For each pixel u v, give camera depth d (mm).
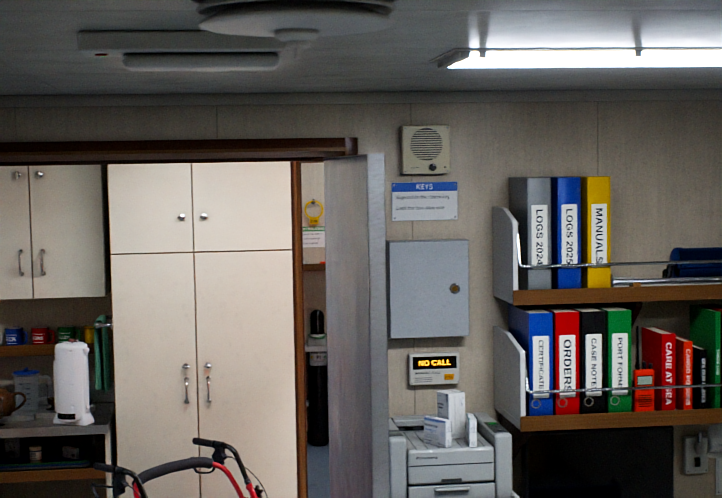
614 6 1846
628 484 3921
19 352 5658
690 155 4034
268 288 5392
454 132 3933
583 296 3733
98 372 5399
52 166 5434
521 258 3805
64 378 5291
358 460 3133
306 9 1428
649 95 3996
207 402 5393
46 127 3778
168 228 5320
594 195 3732
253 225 5364
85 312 5814
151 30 2062
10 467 5323
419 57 2668
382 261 2824
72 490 5868
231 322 5383
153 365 5356
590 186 3729
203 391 5391
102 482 5883
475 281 3977
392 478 3581
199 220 5334
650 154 4017
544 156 3974
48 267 5464
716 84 3803
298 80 3317
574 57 2533
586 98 3971
